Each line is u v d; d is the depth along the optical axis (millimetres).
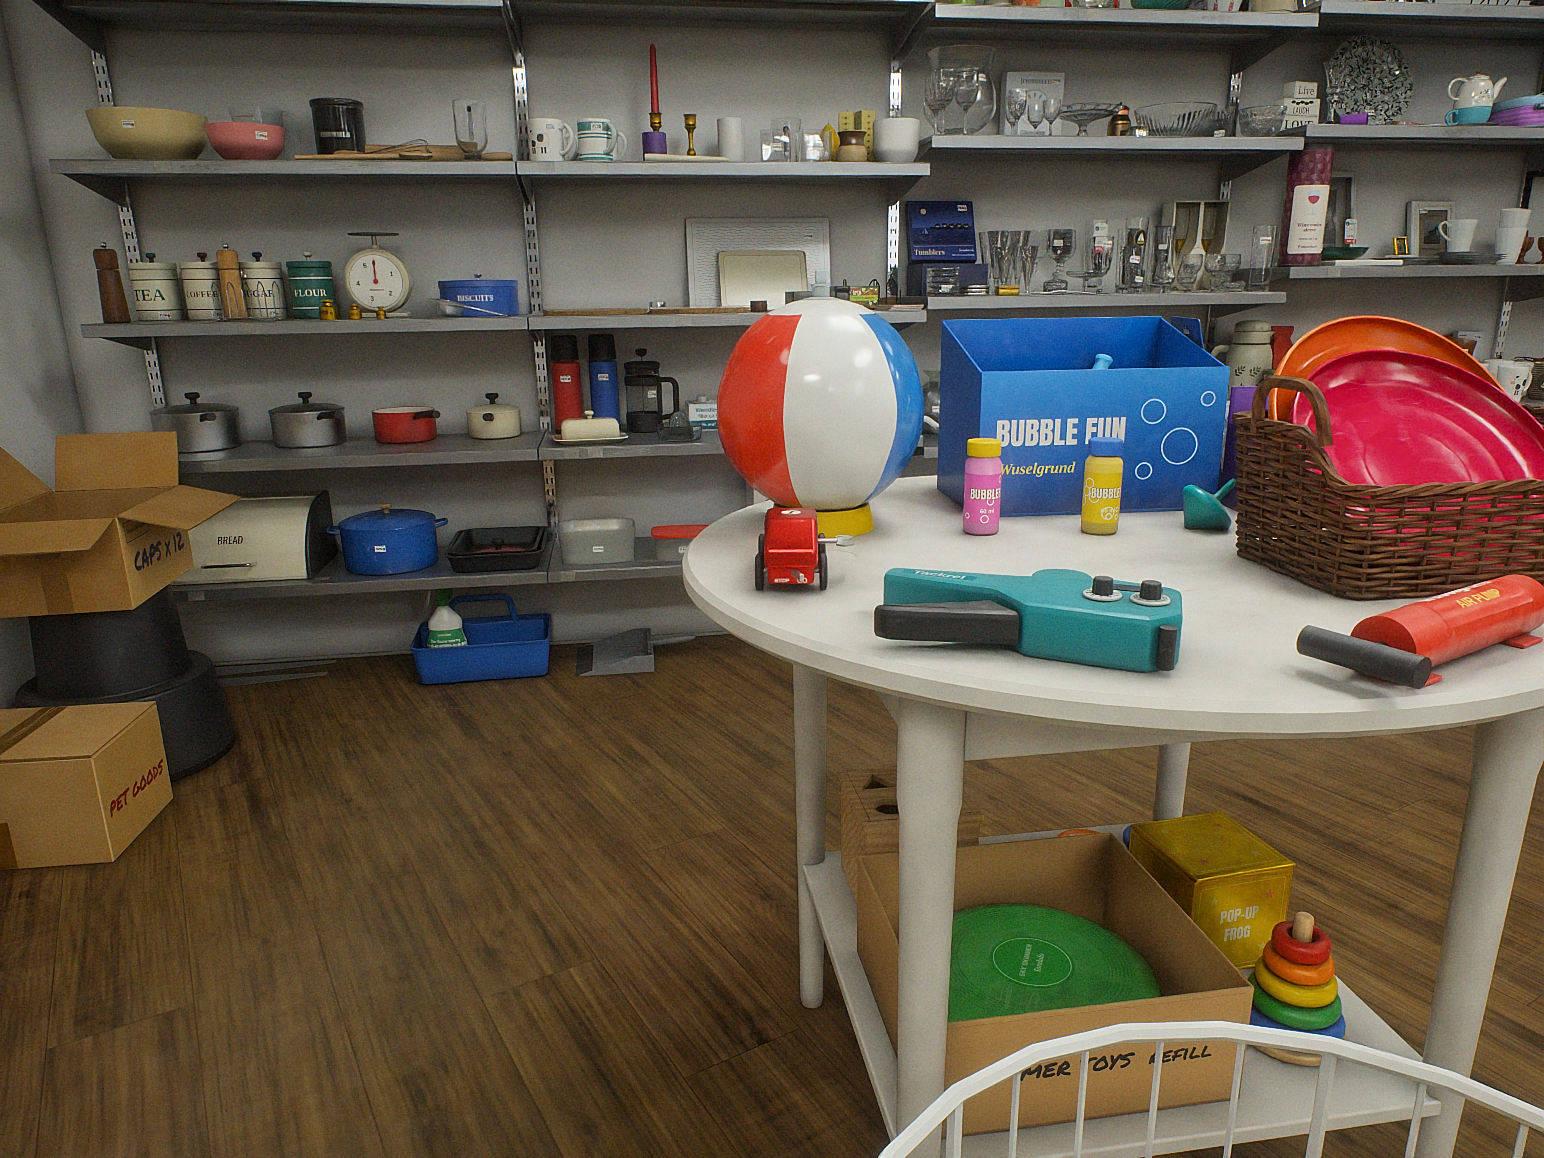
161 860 1948
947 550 1092
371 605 3002
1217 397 1231
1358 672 736
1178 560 1040
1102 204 3012
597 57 2707
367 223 2730
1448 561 895
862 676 785
